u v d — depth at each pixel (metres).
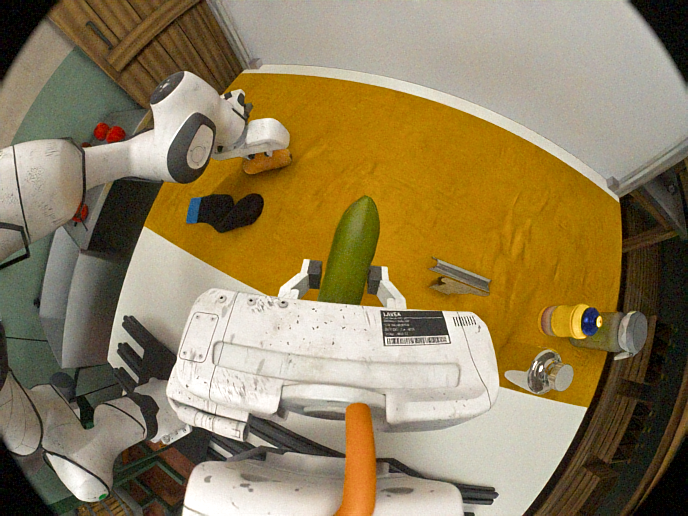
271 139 0.424
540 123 0.508
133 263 0.621
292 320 0.140
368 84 0.639
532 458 0.375
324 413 0.111
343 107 0.627
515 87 0.452
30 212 0.090
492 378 0.109
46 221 0.113
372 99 0.623
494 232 0.510
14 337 0.345
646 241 0.617
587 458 0.620
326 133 0.613
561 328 0.364
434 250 0.520
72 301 0.497
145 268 0.609
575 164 0.513
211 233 0.595
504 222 0.512
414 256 0.523
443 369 0.123
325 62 0.659
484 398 0.100
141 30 0.445
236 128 0.377
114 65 0.449
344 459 0.077
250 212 0.573
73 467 0.110
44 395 0.141
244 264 0.566
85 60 0.386
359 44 0.545
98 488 0.122
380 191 0.561
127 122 0.596
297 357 0.126
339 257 0.177
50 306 0.584
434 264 0.514
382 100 0.619
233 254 0.575
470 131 0.569
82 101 0.493
